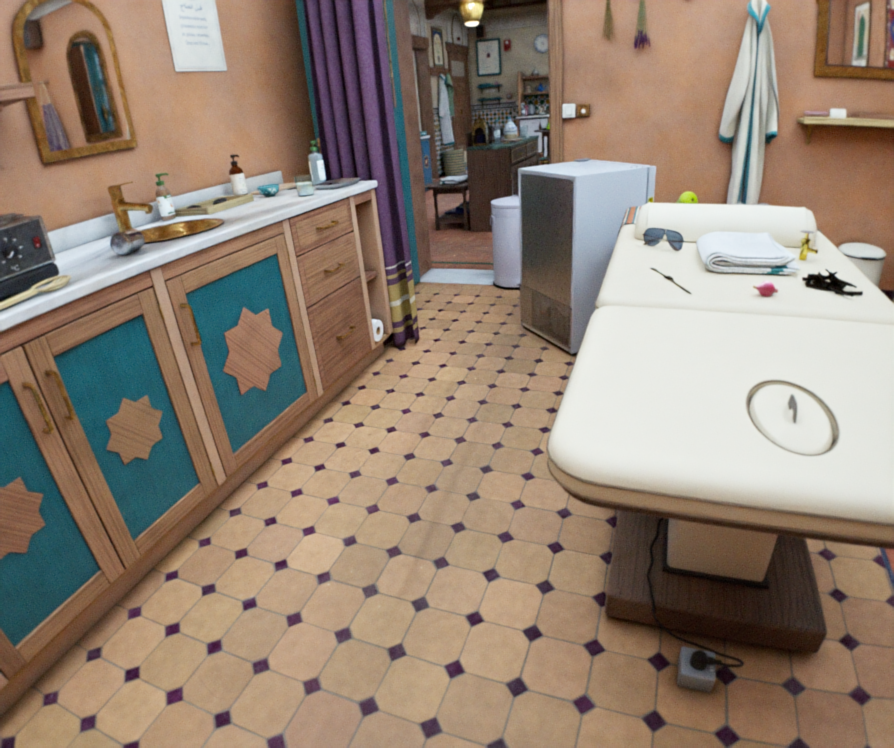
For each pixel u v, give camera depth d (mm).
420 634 1307
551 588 1400
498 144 5063
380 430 2167
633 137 3037
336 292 2257
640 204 2442
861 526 608
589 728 1057
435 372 2599
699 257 1521
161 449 1492
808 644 1103
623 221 2048
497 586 1423
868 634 1148
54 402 1171
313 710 1141
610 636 1253
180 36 1964
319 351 2180
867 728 948
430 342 2934
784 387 842
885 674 1047
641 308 1198
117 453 1355
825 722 984
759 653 1158
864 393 801
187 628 1358
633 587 1258
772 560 1278
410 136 3690
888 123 2388
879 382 826
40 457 1154
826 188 2772
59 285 1167
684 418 789
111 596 1423
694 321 1109
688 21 2667
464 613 1352
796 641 1112
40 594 1162
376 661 1246
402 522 1674
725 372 903
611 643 1236
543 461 1897
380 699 1157
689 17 2657
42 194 1565
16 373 1081
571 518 1630
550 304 2684
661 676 1143
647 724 1049
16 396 1086
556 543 1543
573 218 2344
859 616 1197
